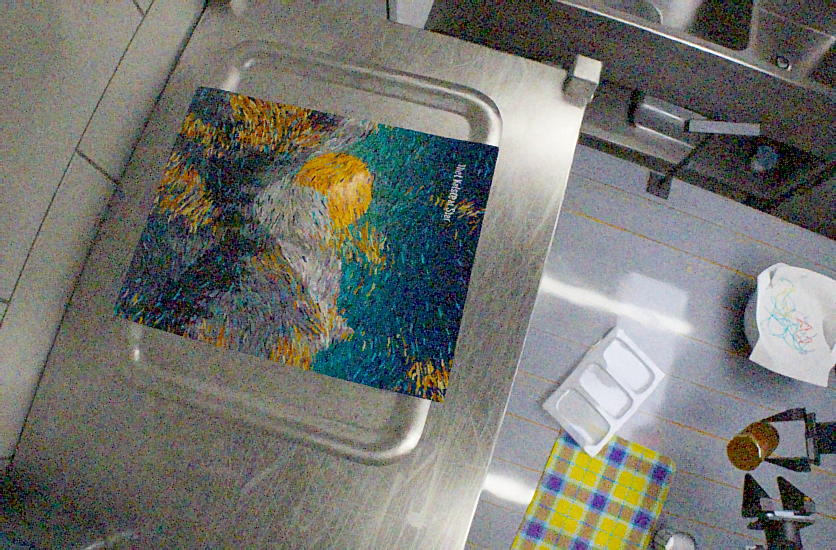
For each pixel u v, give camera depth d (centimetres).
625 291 139.1
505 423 132.1
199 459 49.6
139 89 53.9
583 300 138.5
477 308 52.8
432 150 47.0
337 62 48.4
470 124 47.6
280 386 42.9
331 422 42.3
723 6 180.4
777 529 91.4
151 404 50.6
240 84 48.4
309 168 45.3
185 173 45.9
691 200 144.5
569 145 56.4
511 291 53.1
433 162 46.8
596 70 55.0
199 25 59.4
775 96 160.1
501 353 51.9
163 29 54.2
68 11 40.7
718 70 159.4
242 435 50.1
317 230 43.7
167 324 43.6
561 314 137.8
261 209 45.3
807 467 96.2
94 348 51.6
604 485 128.7
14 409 48.3
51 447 49.5
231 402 42.1
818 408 132.8
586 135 224.2
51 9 38.9
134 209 54.7
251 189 46.1
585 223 142.8
